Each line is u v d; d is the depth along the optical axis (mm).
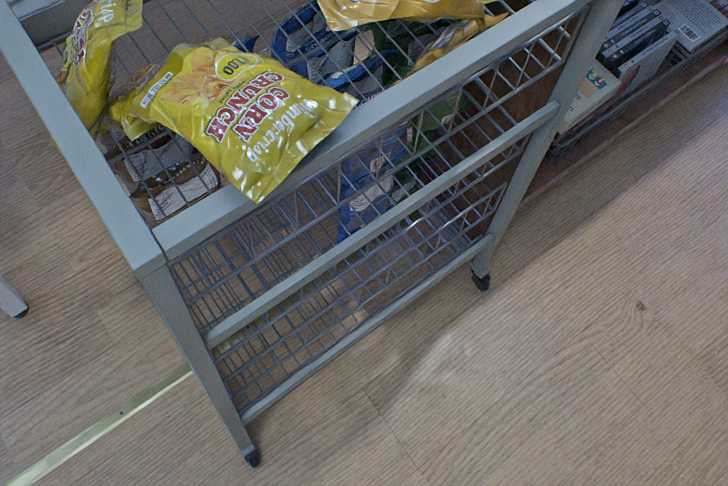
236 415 1052
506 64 1084
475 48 667
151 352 1391
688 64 1558
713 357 1463
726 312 1513
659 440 1377
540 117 936
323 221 1551
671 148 1704
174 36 1765
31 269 1455
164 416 1336
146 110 614
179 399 1352
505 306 1485
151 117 617
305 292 1468
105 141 916
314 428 1343
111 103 724
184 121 592
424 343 1436
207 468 1298
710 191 1654
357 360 1410
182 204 878
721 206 1637
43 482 1269
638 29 1403
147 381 1364
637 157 1685
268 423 1342
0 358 1366
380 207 1166
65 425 1317
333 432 1342
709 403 1418
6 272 1448
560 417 1385
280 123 572
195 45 633
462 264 1410
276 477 1299
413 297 1246
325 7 606
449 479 1317
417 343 1435
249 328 1424
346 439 1338
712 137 1728
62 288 1440
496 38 674
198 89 597
